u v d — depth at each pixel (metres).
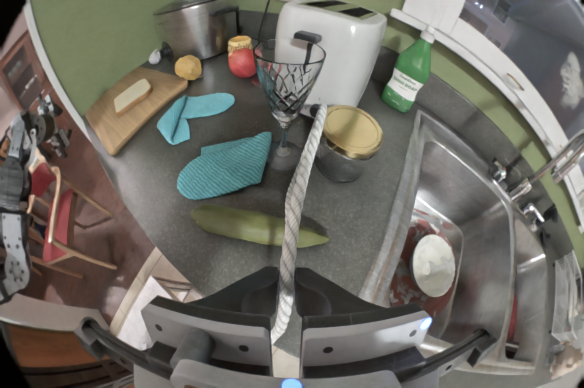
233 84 0.380
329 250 0.239
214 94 0.351
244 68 0.348
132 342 0.385
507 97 0.241
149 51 0.441
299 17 0.195
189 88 0.366
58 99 0.860
